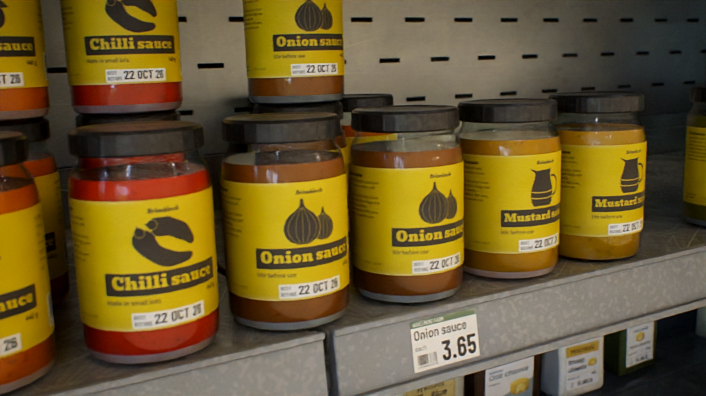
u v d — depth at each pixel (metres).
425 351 0.454
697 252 0.576
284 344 0.406
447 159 0.461
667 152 1.176
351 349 0.429
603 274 0.527
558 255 0.581
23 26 0.449
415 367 0.450
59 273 0.487
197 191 0.390
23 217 0.356
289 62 0.537
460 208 0.479
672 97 1.163
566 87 1.048
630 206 0.551
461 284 0.514
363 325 0.430
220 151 0.808
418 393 0.763
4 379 0.353
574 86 1.055
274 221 0.415
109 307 0.381
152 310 0.381
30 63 0.456
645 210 0.739
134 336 0.382
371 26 0.878
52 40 0.708
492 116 0.499
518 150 0.497
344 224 0.442
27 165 0.460
